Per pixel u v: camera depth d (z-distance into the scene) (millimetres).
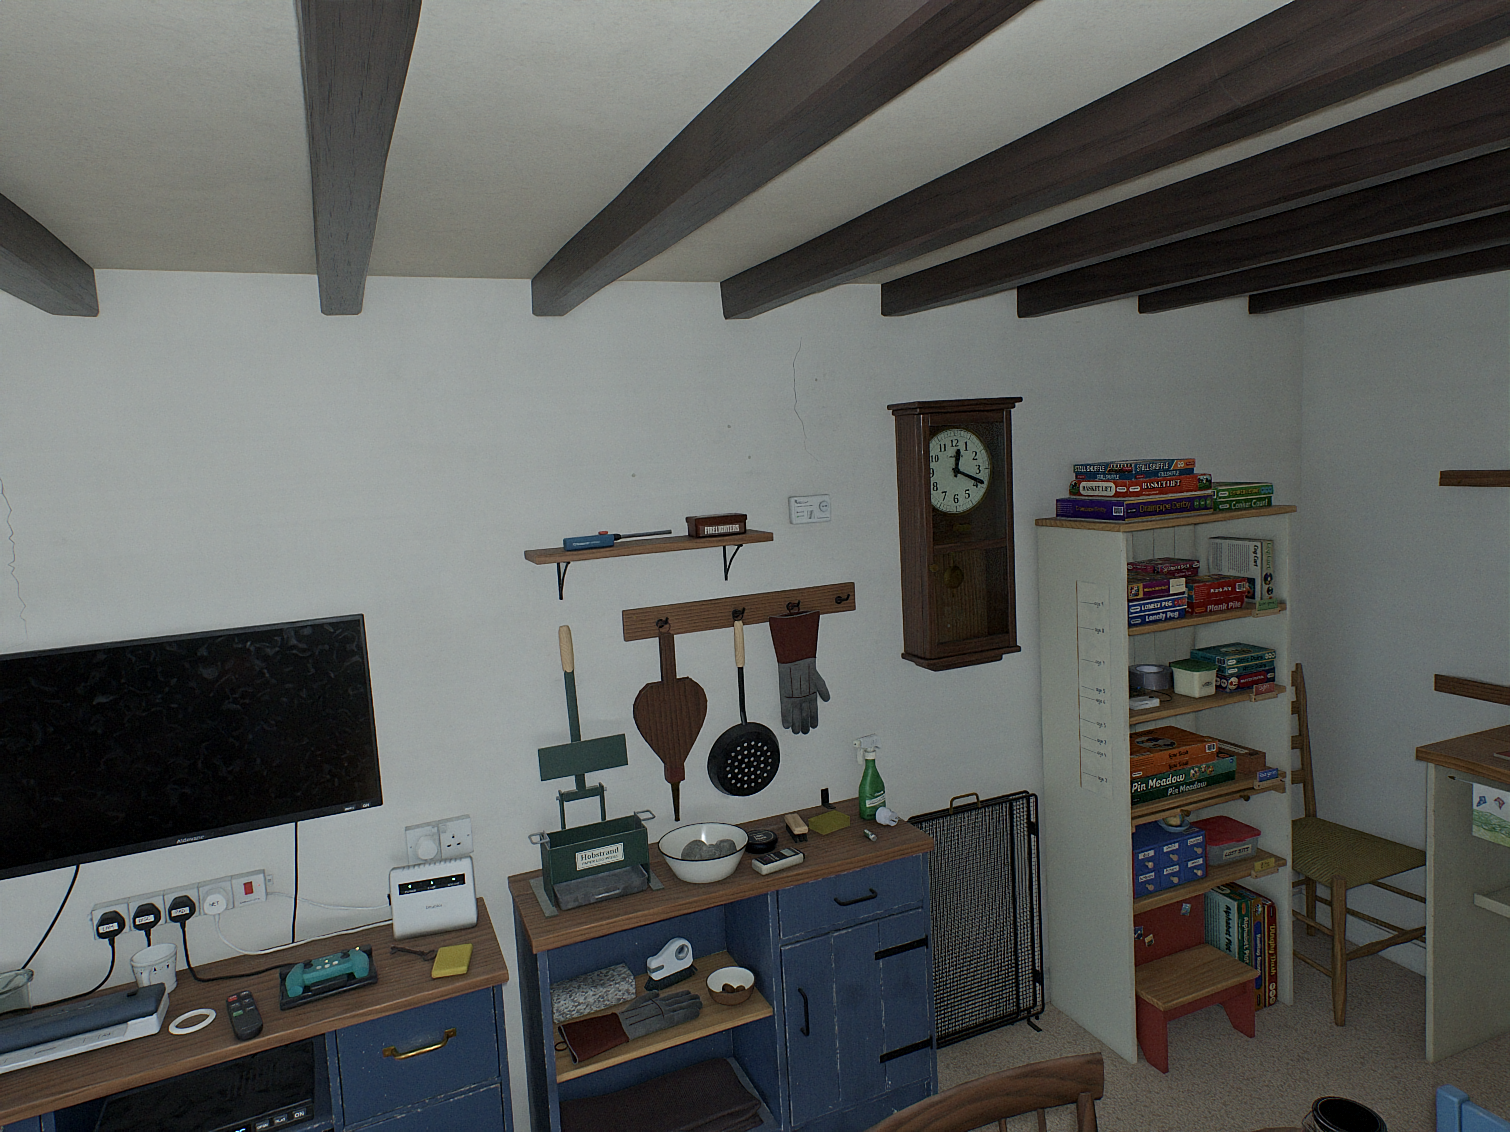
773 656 2636
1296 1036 2898
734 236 1950
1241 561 2940
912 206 1667
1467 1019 2809
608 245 1662
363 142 1010
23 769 1891
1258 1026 2950
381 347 2179
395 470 2212
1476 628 2928
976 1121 1371
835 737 2736
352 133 982
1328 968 3237
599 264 1743
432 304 2213
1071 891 2957
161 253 1853
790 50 993
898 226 1714
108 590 2017
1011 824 2939
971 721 2920
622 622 2452
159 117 1158
